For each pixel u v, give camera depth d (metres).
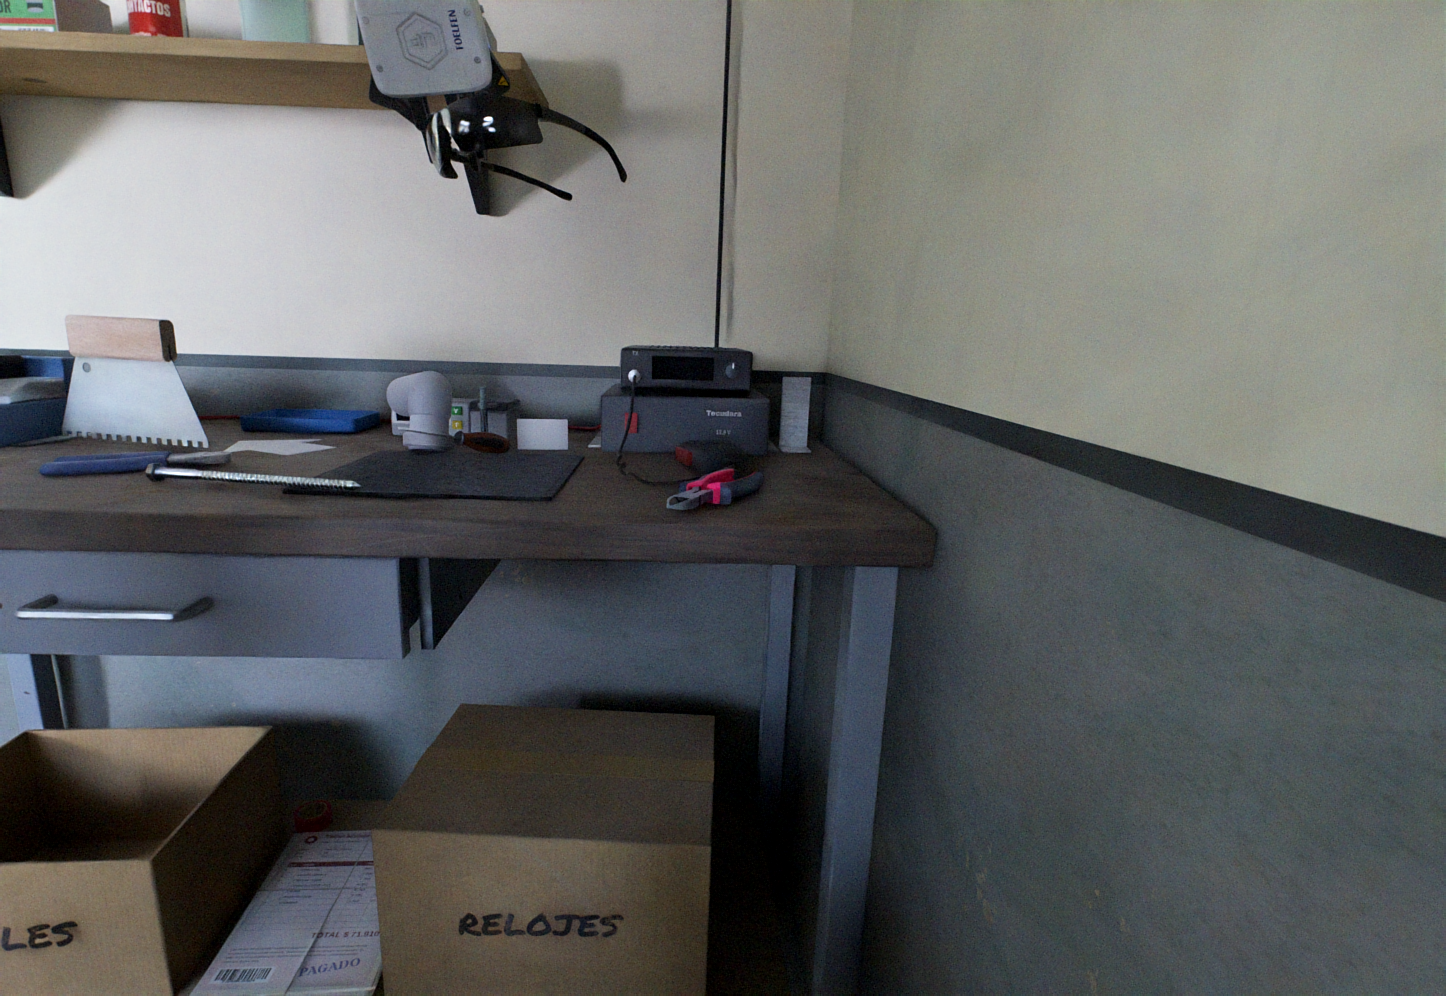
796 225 1.131
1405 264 0.249
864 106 0.980
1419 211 0.245
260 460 0.827
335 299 1.132
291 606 0.633
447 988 0.901
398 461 0.825
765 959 0.983
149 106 1.062
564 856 0.852
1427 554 0.240
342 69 0.904
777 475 0.837
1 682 1.255
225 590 0.628
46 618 0.588
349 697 1.283
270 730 1.129
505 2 1.048
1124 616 0.397
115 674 1.259
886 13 0.886
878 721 0.692
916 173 0.760
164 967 0.881
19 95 1.053
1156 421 0.375
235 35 1.046
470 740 1.042
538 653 1.277
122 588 0.624
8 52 0.880
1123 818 0.394
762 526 0.615
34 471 0.733
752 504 0.690
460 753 1.009
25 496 0.633
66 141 1.069
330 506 0.632
